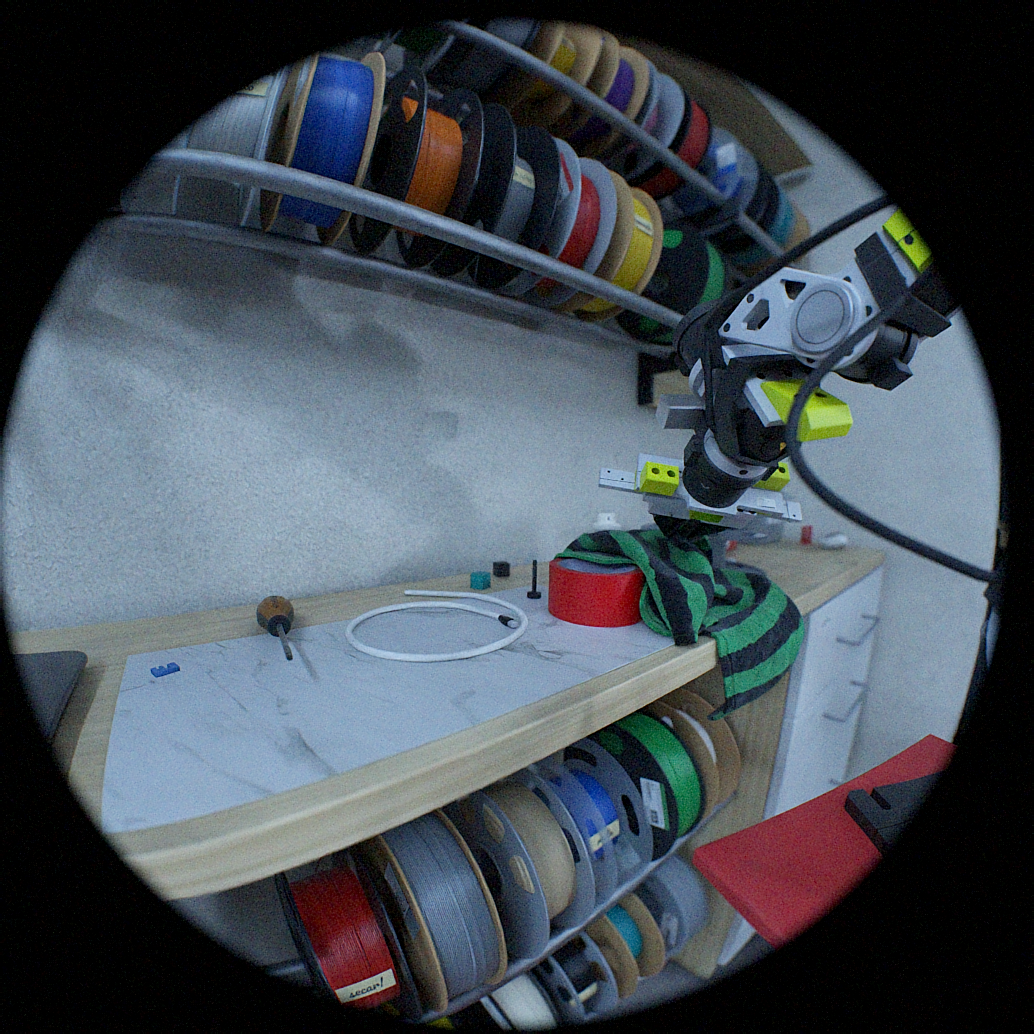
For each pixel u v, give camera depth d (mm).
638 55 527
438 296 623
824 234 172
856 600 764
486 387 689
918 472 864
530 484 764
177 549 462
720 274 674
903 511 895
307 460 540
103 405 403
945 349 787
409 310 599
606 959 572
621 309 625
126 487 425
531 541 779
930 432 837
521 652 371
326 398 545
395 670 333
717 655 409
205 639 379
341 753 228
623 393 891
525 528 767
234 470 491
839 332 226
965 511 789
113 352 402
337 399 554
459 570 693
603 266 568
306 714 265
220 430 477
